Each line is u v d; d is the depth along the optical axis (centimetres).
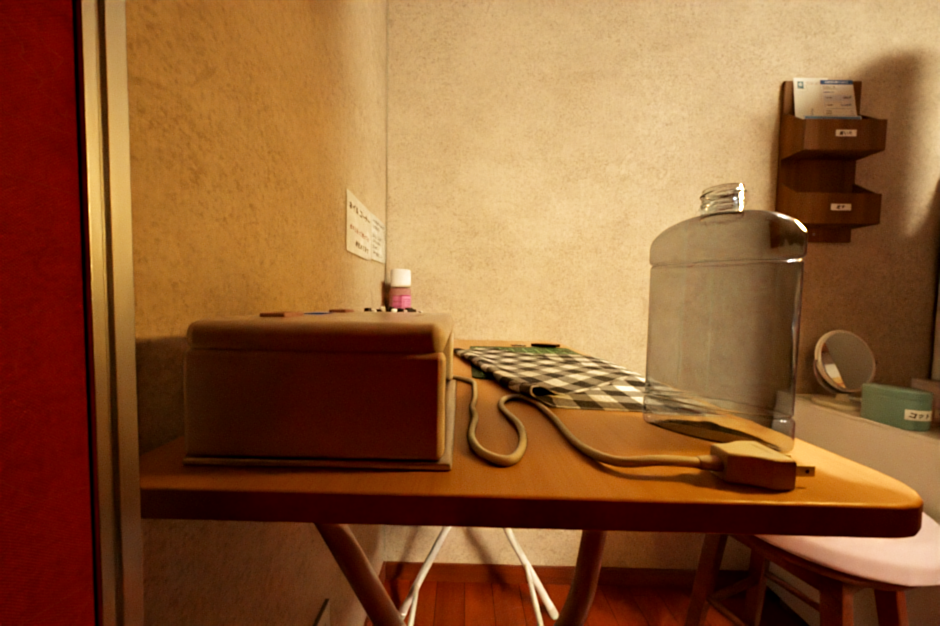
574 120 83.4
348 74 56.9
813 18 81.5
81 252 10.5
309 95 42.9
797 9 81.5
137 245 20.7
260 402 17.9
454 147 84.2
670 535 88.1
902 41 81.5
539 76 83.1
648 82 82.8
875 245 83.9
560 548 88.7
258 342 17.8
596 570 26.2
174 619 23.8
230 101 28.6
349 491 16.1
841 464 19.8
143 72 20.8
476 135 83.9
